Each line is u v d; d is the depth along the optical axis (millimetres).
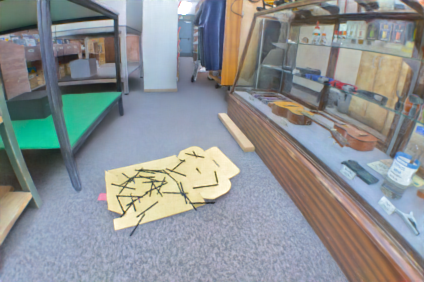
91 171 1024
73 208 771
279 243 684
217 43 1793
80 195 849
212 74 2464
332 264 585
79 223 705
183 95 2594
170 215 782
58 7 913
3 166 968
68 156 783
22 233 605
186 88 3002
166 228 735
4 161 1016
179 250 650
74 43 4010
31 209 723
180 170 1038
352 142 853
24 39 2372
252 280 555
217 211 832
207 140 1438
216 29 1731
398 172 502
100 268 553
